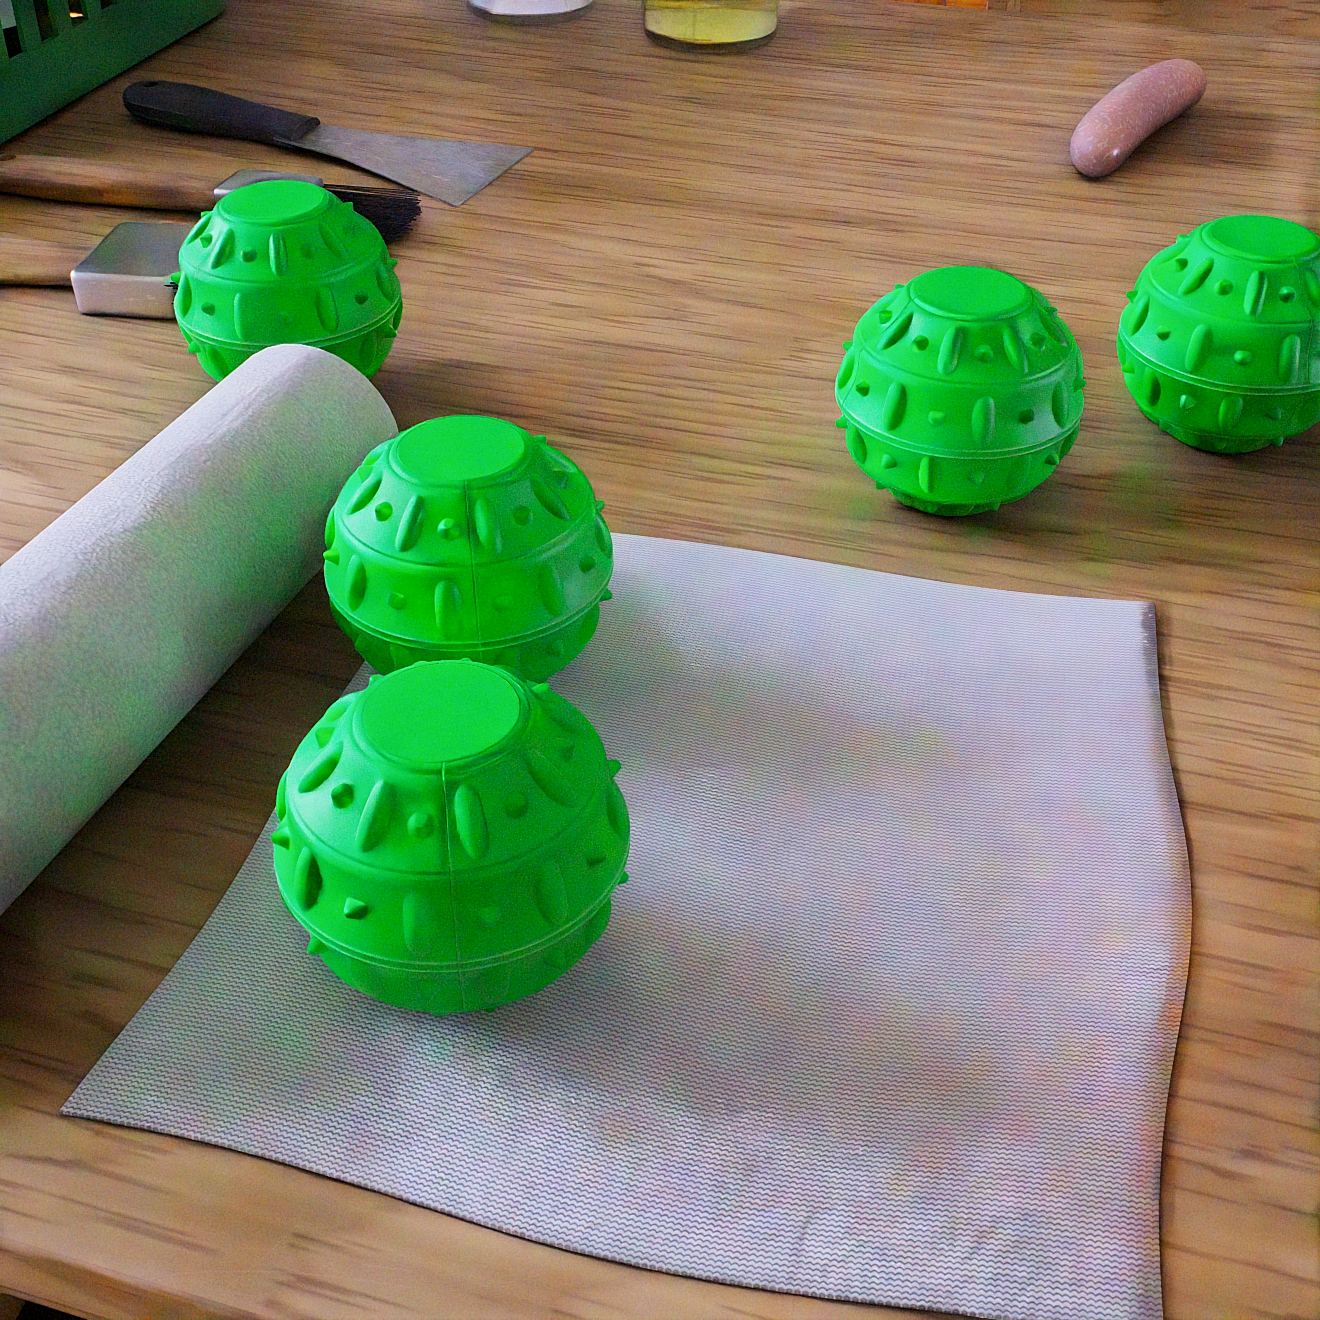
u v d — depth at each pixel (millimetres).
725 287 662
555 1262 320
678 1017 366
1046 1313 310
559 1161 336
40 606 392
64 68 806
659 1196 330
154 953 382
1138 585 499
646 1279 317
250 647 474
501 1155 337
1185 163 765
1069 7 1104
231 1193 332
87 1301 328
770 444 565
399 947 329
